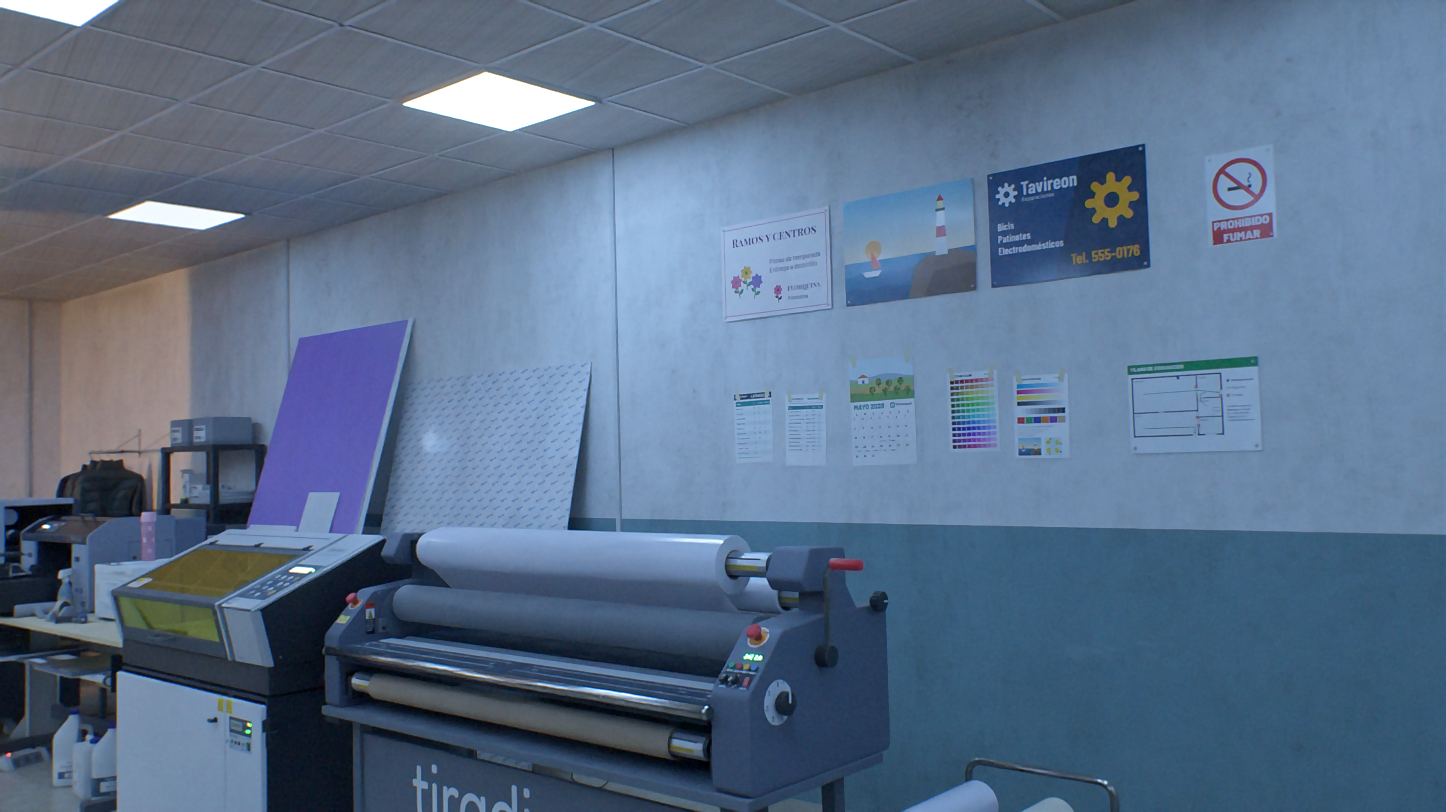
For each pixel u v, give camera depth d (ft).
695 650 10.566
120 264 27.620
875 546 15.115
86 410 32.175
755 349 16.503
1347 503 11.497
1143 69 12.921
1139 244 12.895
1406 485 11.165
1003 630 13.902
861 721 10.441
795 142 16.105
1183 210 12.603
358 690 13.189
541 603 12.037
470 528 13.357
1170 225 12.692
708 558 10.686
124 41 13.403
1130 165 12.979
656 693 10.066
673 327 17.563
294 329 24.891
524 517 18.874
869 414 15.209
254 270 26.090
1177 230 12.641
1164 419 12.683
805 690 9.854
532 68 14.682
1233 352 12.234
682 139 17.516
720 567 10.674
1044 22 13.569
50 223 22.939
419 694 12.297
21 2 12.115
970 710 14.169
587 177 18.890
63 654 18.785
